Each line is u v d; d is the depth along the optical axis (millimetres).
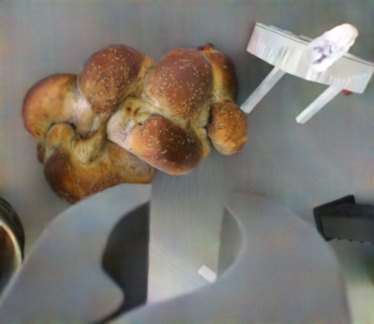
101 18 383
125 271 120
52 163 315
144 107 343
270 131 474
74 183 315
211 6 440
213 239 435
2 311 72
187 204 422
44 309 73
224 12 447
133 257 124
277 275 88
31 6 354
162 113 345
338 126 526
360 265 541
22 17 350
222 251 131
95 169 328
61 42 365
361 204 544
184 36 423
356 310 536
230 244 122
